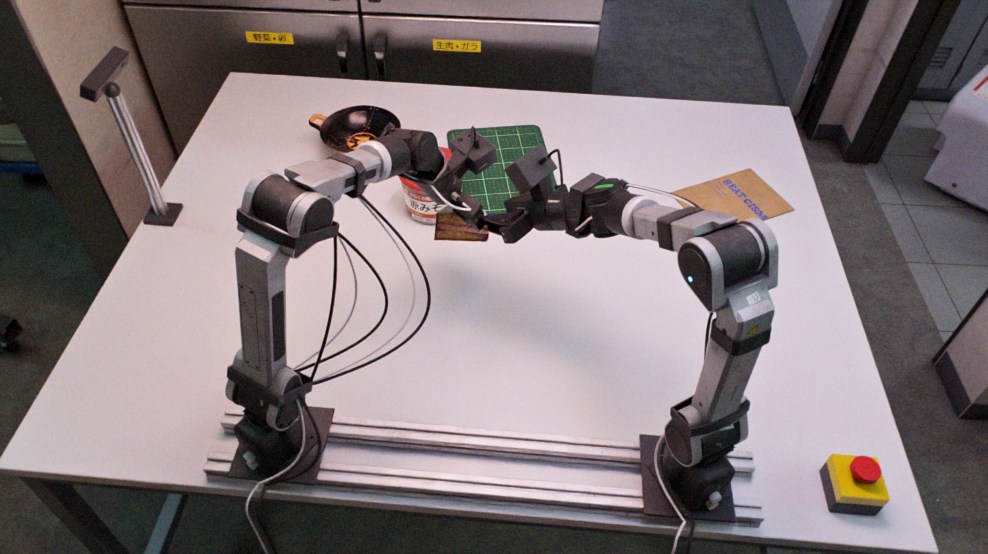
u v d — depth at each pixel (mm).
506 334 1293
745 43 3470
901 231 2603
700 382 907
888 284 2428
